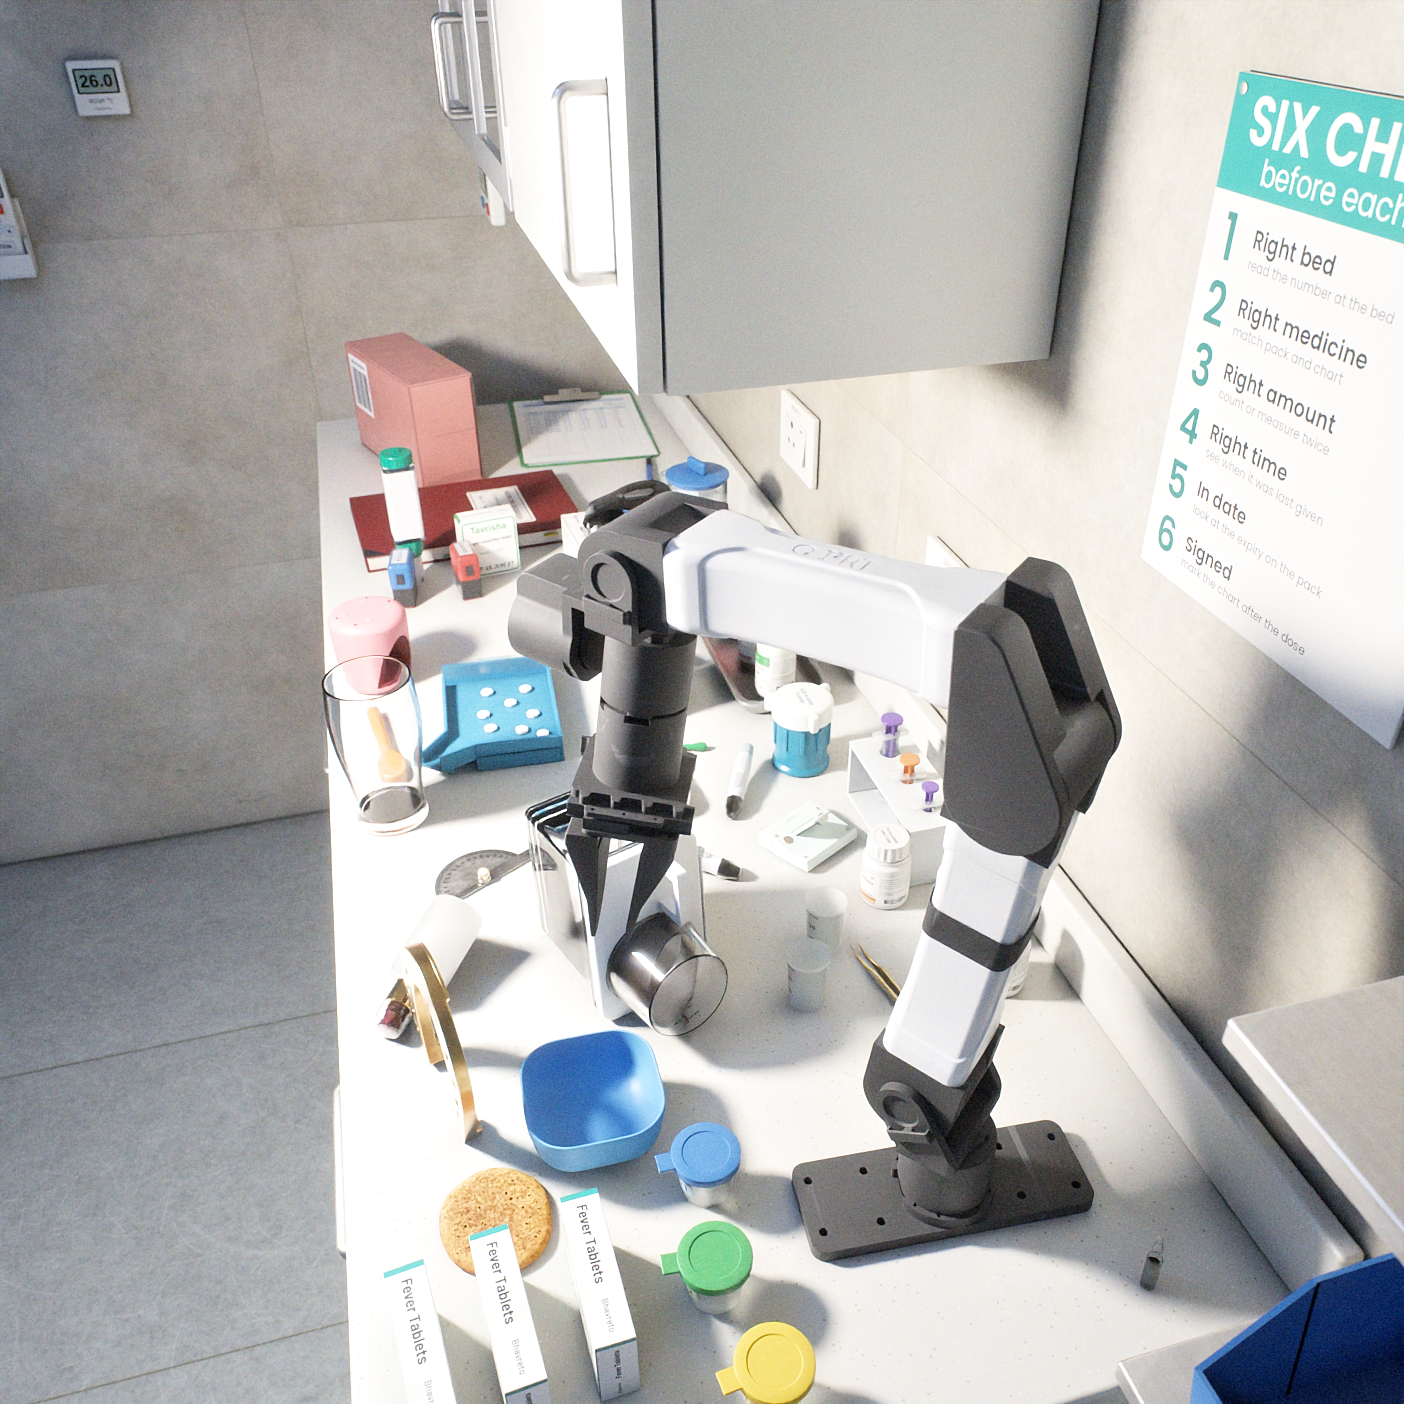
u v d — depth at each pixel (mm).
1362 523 646
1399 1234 410
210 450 2203
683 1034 972
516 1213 829
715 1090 926
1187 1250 814
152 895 2448
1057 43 804
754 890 1113
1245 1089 835
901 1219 823
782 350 864
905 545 1253
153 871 2509
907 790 1128
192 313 2075
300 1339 1688
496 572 1635
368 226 2079
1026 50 801
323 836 2599
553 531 1712
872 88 787
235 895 2446
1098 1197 848
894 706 1295
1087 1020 982
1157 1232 825
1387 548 632
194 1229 1830
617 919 939
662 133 767
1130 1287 793
